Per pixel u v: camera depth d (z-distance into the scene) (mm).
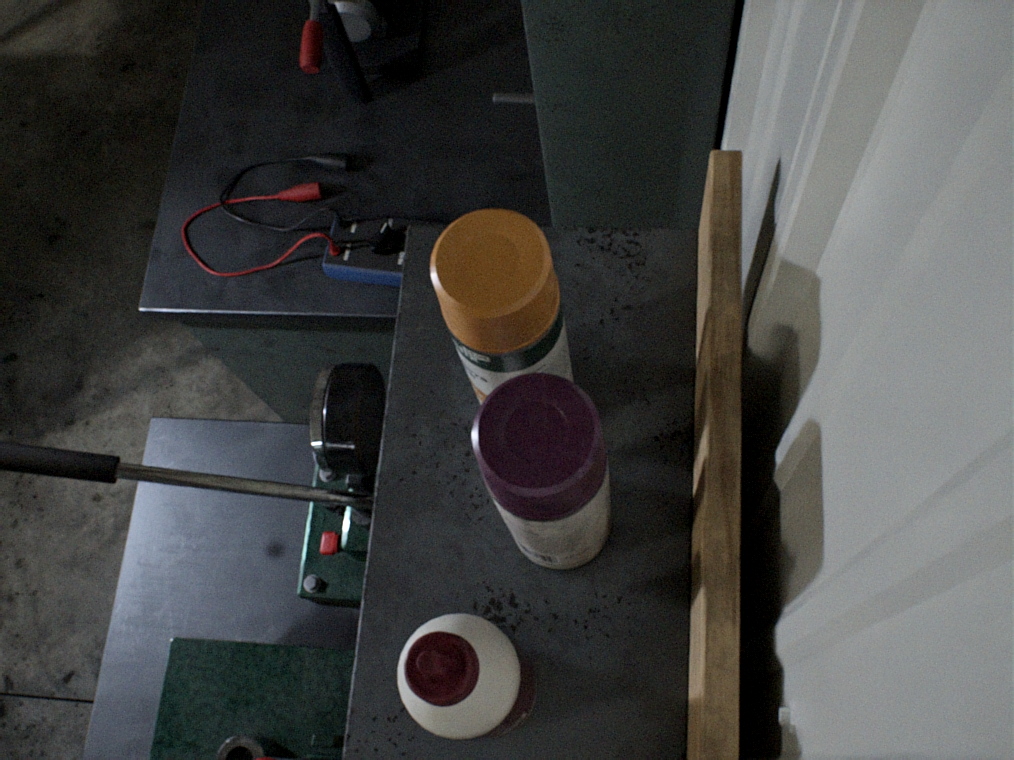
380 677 633
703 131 847
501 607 638
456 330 525
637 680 613
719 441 553
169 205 1391
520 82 1385
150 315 1357
